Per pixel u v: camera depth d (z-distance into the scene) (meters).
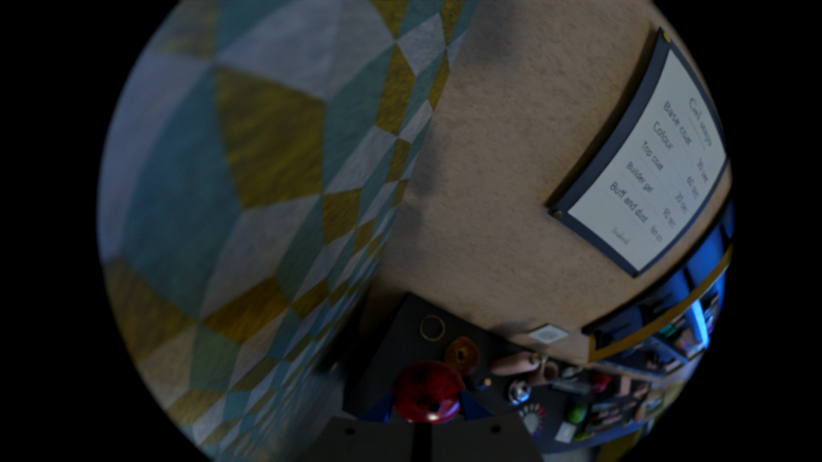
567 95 0.183
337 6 0.052
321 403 0.839
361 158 0.152
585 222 0.243
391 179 0.254
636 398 0.370
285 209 0.098
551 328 0.425
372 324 0.929
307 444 0.621
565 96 0.185
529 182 0.269
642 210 0.187
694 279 0.152
